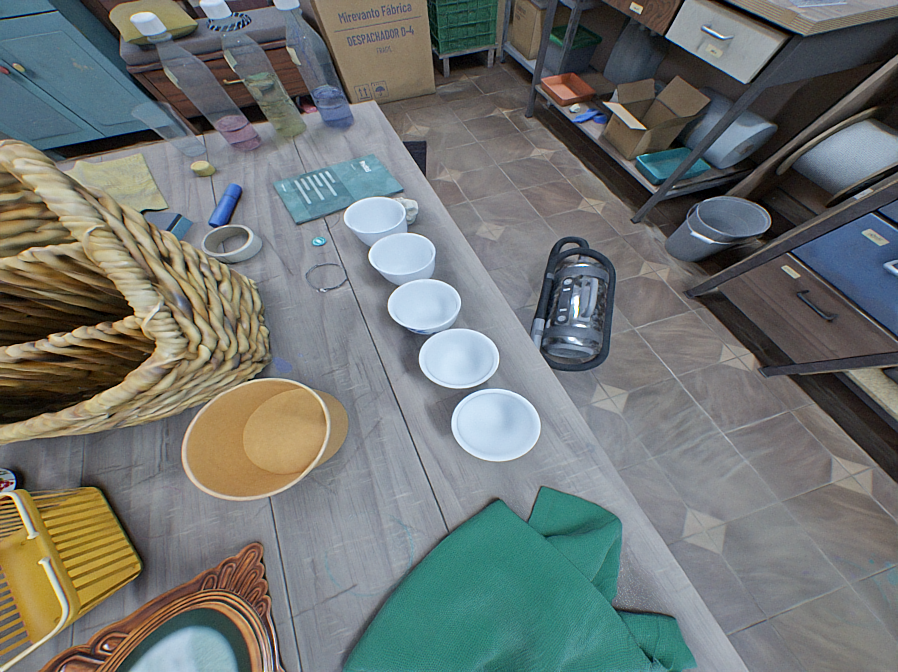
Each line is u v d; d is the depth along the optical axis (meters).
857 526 0.892
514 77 2.001
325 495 0.327
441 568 0.286
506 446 0.301
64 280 0.262
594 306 0.888
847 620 0.805
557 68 1.650
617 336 1.179
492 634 0.262
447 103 1.898
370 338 0.407
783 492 0.935
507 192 1.544
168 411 0.340
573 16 1.420
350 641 0.275
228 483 0.286
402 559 0.300
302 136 0.605
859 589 0.831
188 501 0.329
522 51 1.881
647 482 0.960
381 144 0.585
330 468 0.339
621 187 1.528
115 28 1.505
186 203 0.532
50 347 0.253
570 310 0.962
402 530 0.311
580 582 0.270
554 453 0.337
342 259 0.466
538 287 1.288
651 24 0.957
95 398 0.263
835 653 0.779
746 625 0.809
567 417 0.354
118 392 0.264
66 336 0.251
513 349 0.393
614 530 0.289
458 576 0.282
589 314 0.901
